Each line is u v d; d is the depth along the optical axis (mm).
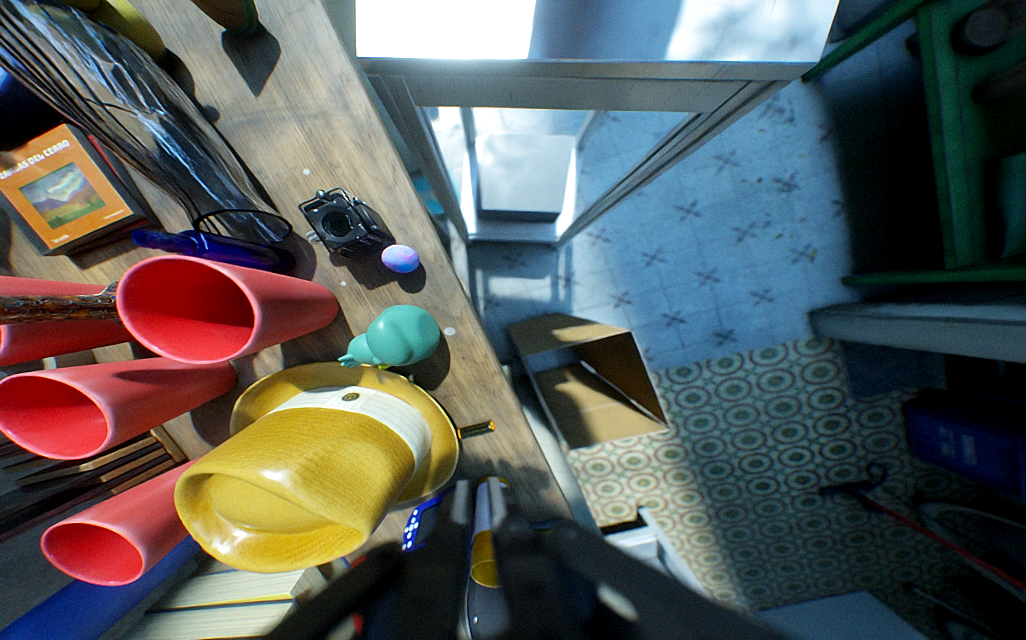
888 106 776
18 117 198
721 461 1076
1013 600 1099
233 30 187
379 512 168
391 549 63
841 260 878
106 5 161
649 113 817
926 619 1194
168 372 204
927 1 563
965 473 903
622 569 54
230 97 203
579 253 925
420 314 184
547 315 953
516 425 253
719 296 929
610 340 588
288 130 206
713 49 184
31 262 245
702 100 222
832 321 867
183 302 170
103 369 179
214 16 176
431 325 194
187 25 194
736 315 940
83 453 173
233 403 267
